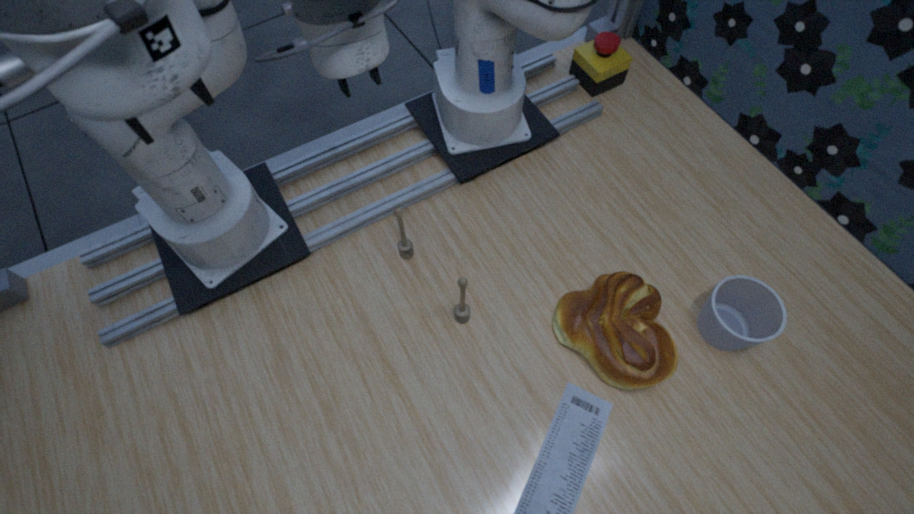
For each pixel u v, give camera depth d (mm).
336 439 584
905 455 570
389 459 573
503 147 755
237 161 1808
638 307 608
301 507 551
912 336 636
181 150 516
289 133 1868
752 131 773
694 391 606
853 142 648
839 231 710
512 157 750
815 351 628
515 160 776
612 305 612
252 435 587
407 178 762
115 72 214
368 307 662
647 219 723
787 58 674
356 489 559
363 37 435
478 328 647
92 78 212
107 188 1756
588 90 835
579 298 623
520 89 709
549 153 782
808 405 597
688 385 610
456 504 551
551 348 633
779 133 734
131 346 640
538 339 639
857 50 596
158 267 670
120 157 486
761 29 688
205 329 650
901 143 600
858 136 639
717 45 759
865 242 694
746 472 563
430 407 600
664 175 760
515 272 684
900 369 617
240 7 2217
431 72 2013
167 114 476
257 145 1842
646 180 756
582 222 721
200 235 599
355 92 1965
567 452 574
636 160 774
